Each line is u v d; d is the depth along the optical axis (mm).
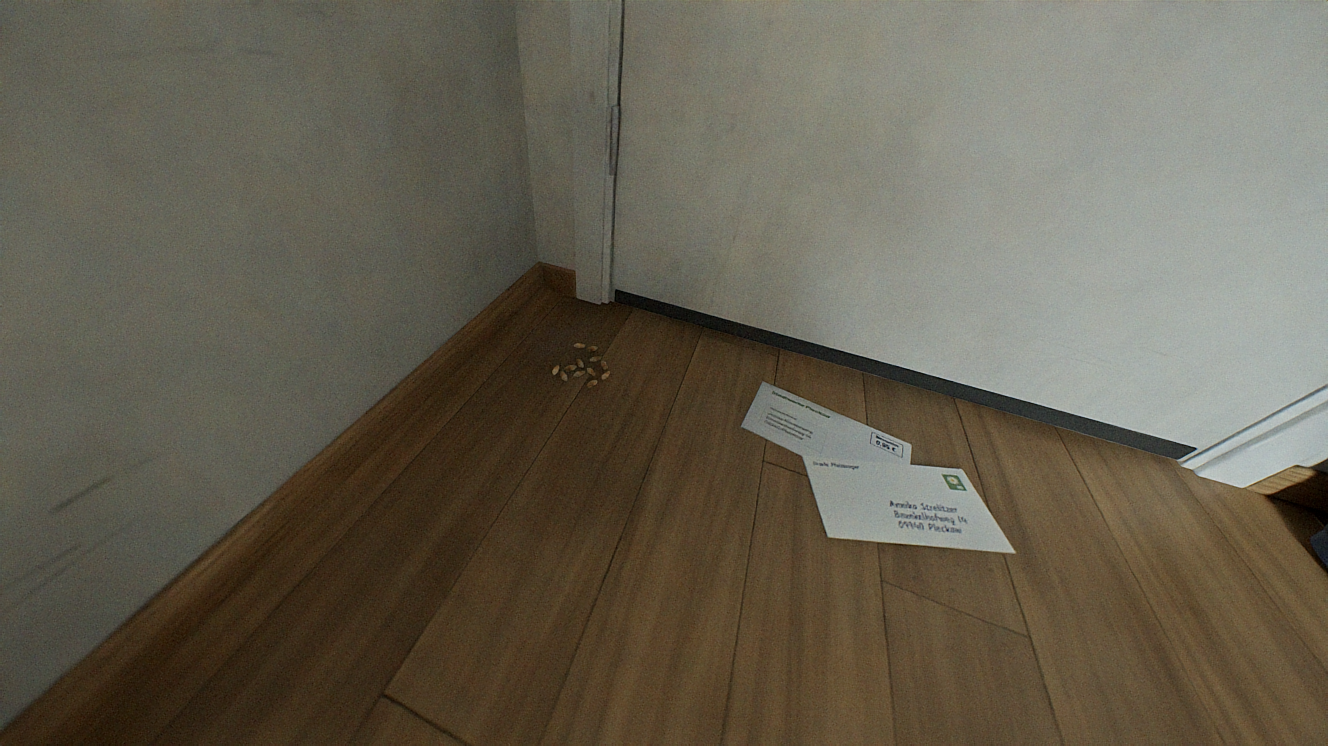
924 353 608
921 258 529
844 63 438
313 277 380
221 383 334
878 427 591
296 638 363
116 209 252
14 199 217
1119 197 424
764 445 554
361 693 338
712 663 369
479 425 548
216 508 360
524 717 334
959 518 487
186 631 355
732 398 615
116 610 313
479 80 501
